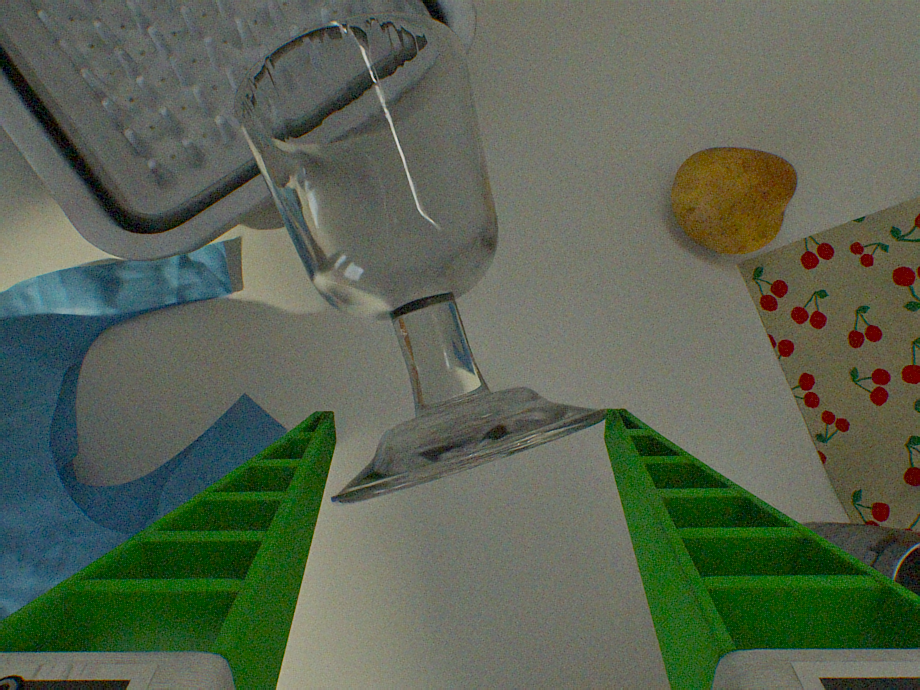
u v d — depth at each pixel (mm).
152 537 107
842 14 574
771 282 529
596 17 565
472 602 481
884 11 576
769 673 80
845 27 572
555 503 495
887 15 576
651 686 475
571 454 502
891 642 95
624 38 563
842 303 528
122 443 491
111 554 103
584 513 494
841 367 519
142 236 445
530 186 537
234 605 92
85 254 515
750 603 96
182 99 496
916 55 570
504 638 477
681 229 535
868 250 537
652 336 519
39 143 453
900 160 553
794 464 506
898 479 499
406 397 504
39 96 467
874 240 538
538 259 527
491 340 514
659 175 543
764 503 114
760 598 95
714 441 507
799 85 561
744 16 571
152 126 493
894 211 541
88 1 484
